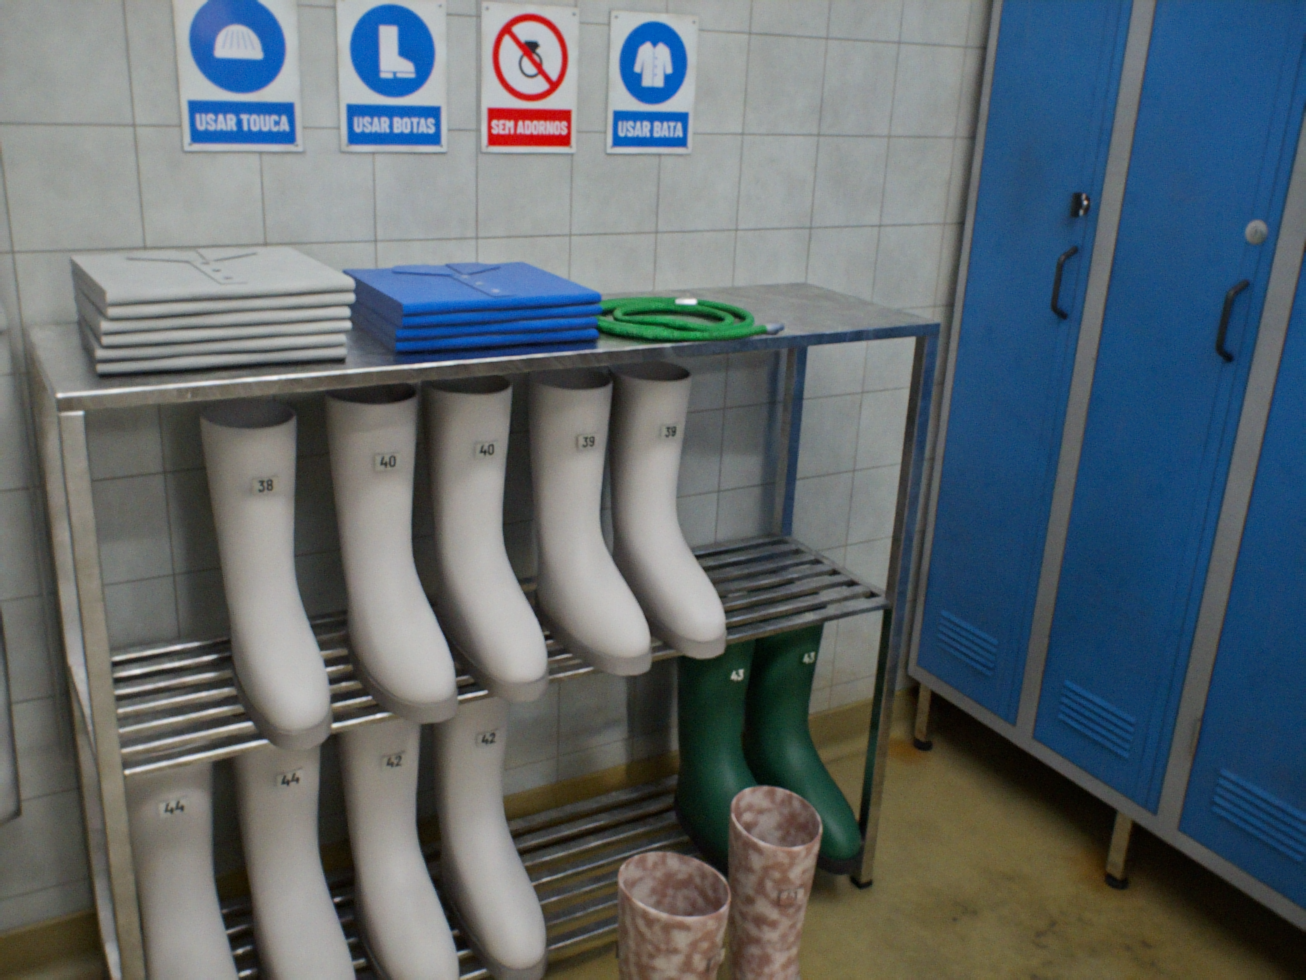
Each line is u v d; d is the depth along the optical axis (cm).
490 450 161.6
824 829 198.8
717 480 215.5
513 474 194.7
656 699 224.0
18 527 160.2
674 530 180.6
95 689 133.2
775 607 188.6
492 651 158.2
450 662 154.3
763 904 161.8
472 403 158.2
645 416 174.0
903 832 225.9
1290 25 164.9
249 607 151.9
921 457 185.3
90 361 134.7
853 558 238.0
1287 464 173.2
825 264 212.8
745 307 181.8
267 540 151.1
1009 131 209.1
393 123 168.0
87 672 132.3
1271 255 171.3
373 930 170.8
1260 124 170.3
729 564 205.6
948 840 224.3
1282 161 168.2
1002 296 215.1
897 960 193.6
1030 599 218.5
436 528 168.5
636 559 179.7
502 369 145.9
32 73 145.4
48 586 164.3
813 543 231.6
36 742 169.9
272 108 159.7
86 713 150.4
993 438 221.3
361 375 137.4
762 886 160.8
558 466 170.4
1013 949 197.3
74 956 181.8
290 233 166.0
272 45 157.3
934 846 222.3
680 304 175.5
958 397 227.6
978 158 215.8
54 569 158.9
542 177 181.7
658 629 175.9
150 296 128.3
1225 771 188.2
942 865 217.1
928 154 216.7
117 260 143.6
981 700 232.6
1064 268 202.7
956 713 266.2
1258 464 177.5
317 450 177.3
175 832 156.1
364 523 158.0
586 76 180.3
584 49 178.9
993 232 215.1
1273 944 201.5
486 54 171.5
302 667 147.4
